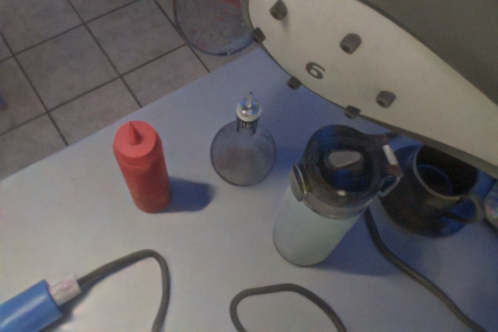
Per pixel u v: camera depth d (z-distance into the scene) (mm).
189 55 2114
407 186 678
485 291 676
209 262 674
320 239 555
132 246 678
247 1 152
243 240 688
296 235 574
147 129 557
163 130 751
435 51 122
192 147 742
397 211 710
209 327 640
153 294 653
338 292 666
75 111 1981
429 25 118
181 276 664
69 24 2149
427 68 128
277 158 741
